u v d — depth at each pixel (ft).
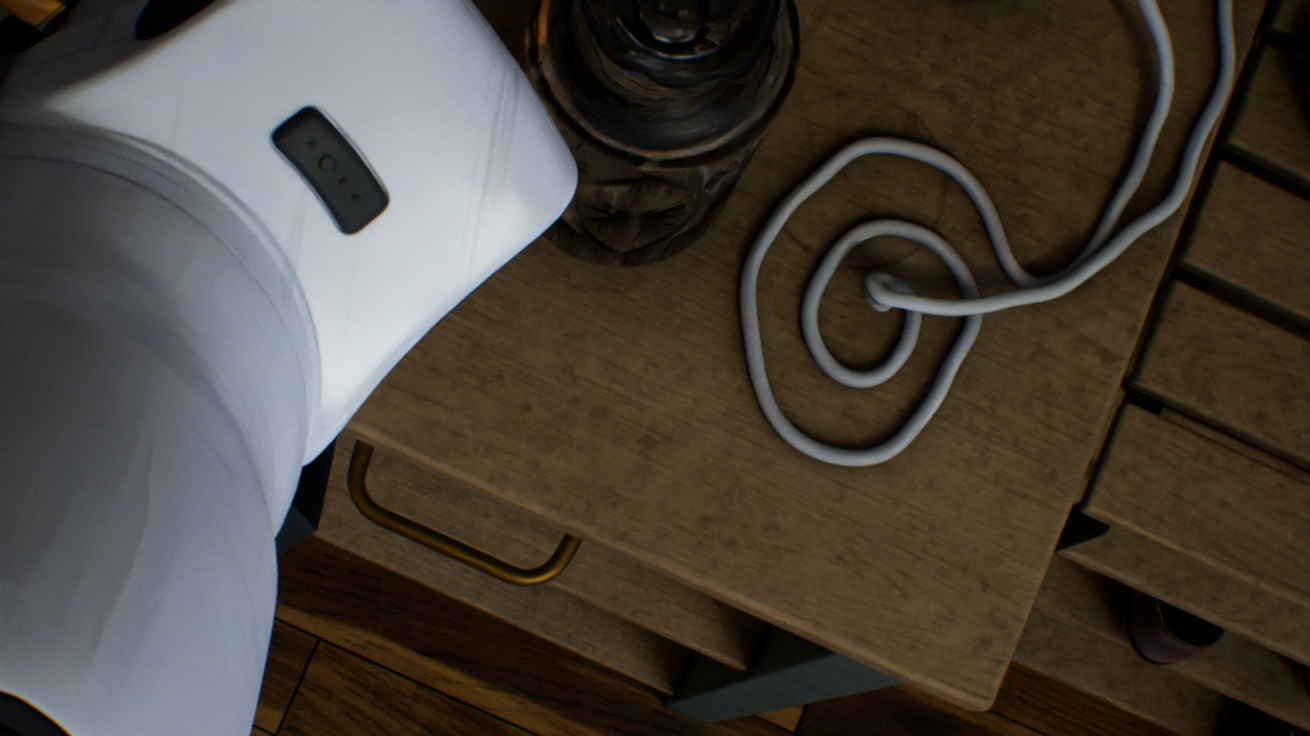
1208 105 3.202
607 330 3.082
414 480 4.257
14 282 1.086
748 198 3.130
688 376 3.083
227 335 1.184
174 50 1.225
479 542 4.251
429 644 5.596
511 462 3.041
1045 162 3.181
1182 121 3.211
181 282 1.173
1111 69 3.213
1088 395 3.134
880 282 3.050
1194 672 4.765
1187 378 3.495
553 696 5.606
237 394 1.171
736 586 3.044
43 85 1.232
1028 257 3.156
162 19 1.240
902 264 3.137
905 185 3.155
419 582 5.371
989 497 3.097
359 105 1.257
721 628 4.270
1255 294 3.532
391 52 1.253
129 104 1.227
